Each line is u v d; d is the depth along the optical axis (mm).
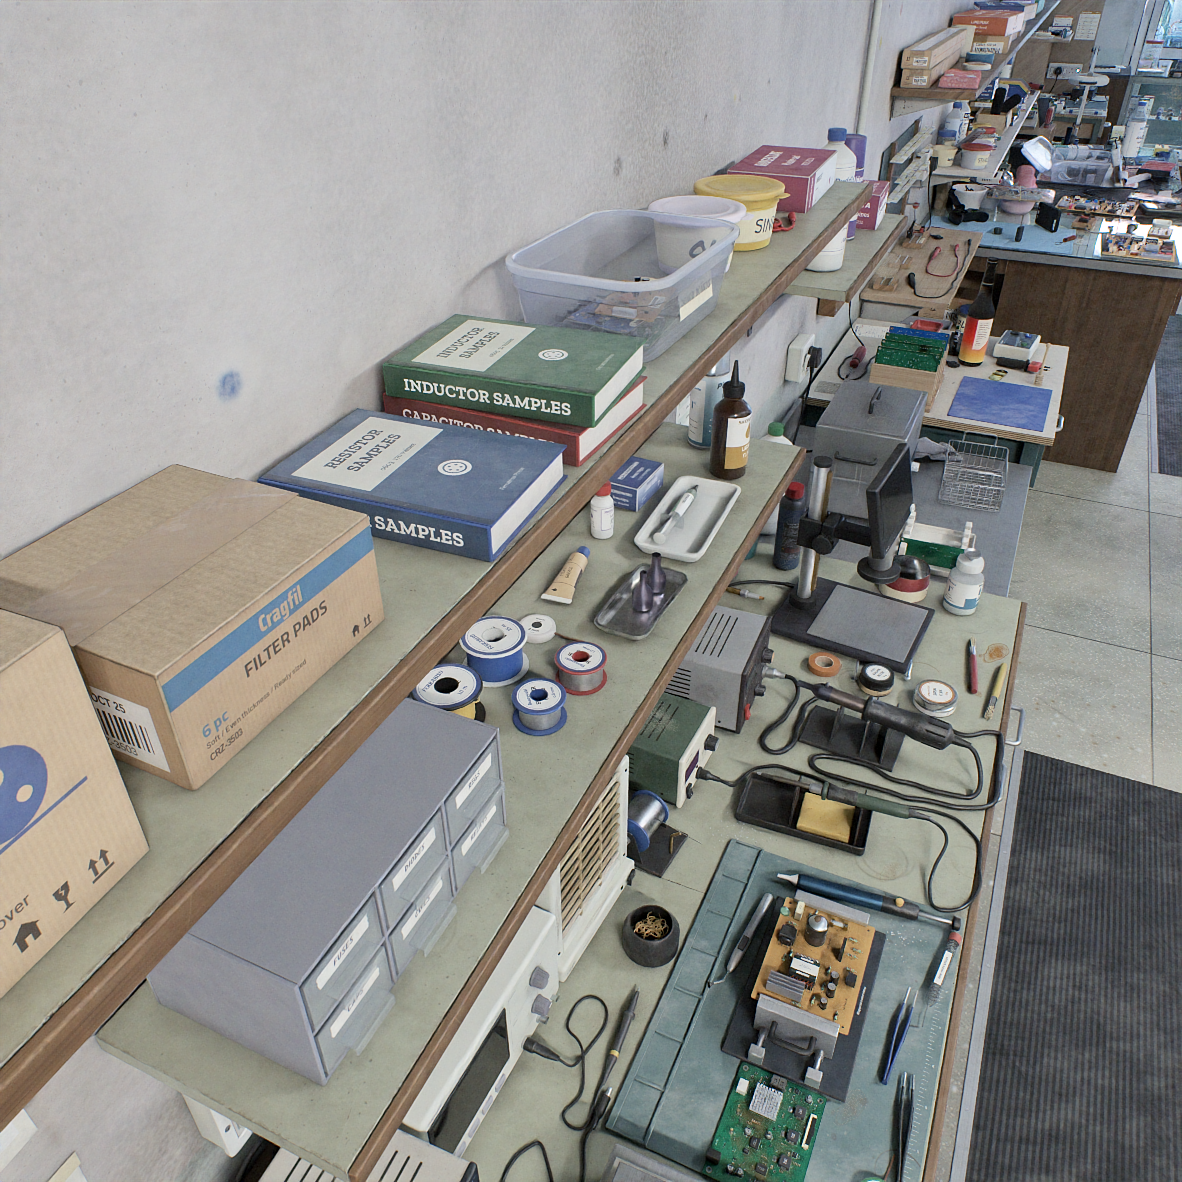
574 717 983
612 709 993
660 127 1271
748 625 1543
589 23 1032
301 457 719
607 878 1243
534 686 977
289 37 658
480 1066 974
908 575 1869
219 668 476
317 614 537
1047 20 6339
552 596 1146
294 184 694
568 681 1010
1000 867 2247
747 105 1573
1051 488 3720
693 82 1338
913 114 3100
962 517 2102
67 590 496
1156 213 3890
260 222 673
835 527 1651
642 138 1227
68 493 584
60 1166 713
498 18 877
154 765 486
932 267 3174
